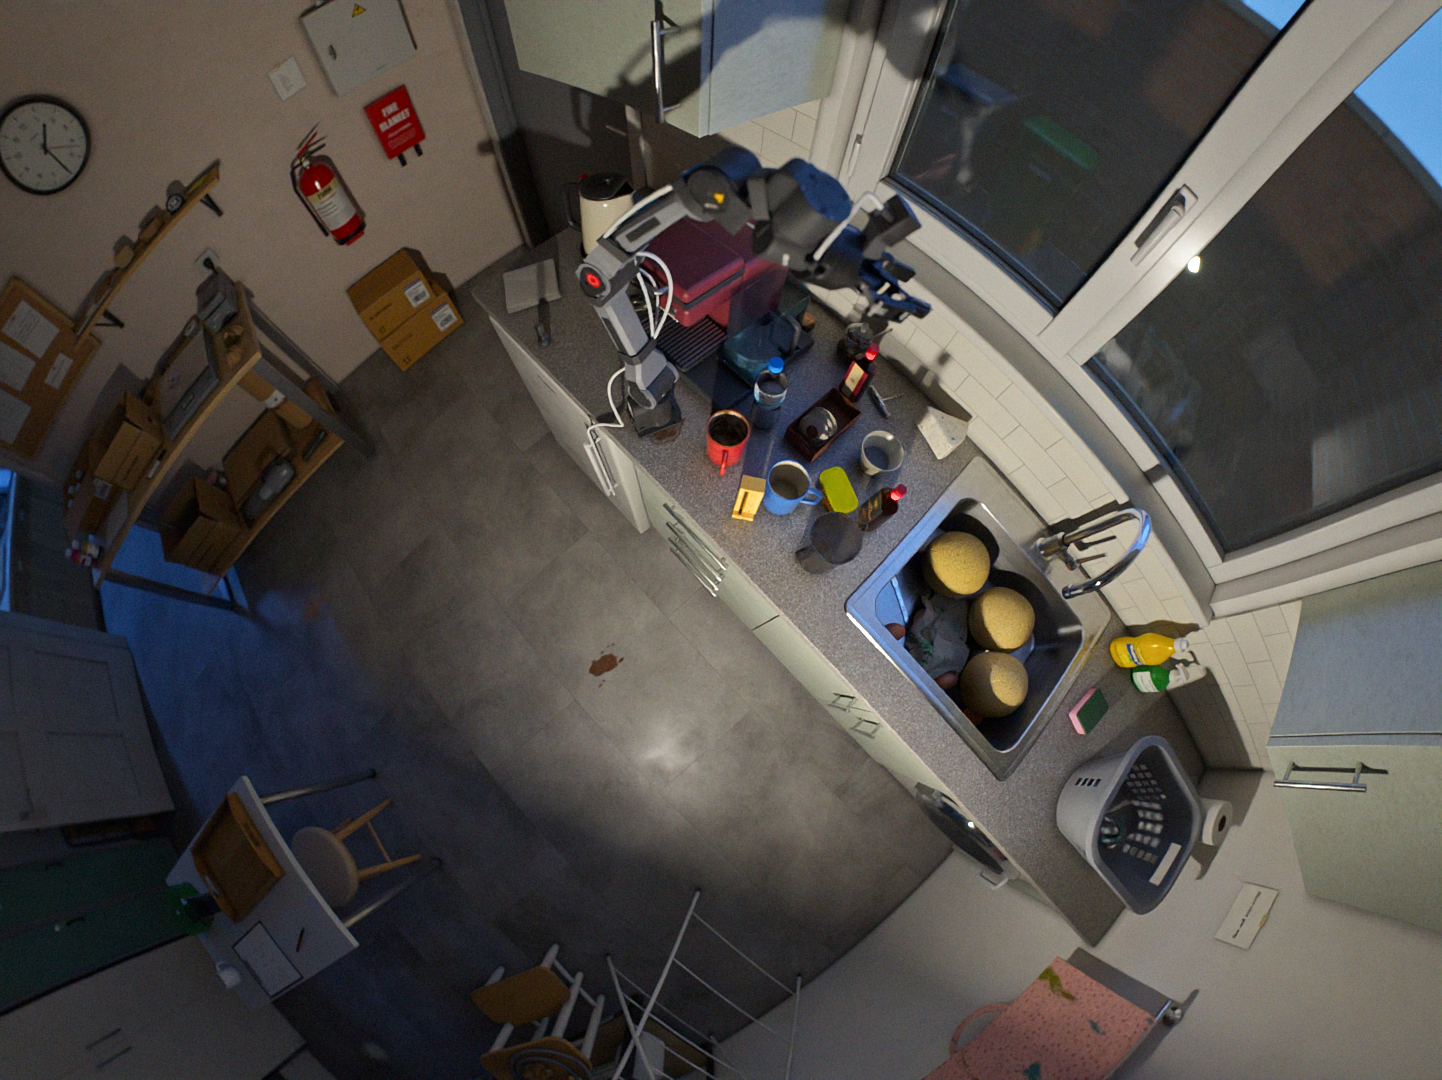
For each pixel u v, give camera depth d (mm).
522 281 1079
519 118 1510
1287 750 287
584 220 983
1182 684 778
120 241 633
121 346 893
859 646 883
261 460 1681
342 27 683
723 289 814
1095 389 690
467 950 1425
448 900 1486
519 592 1817
